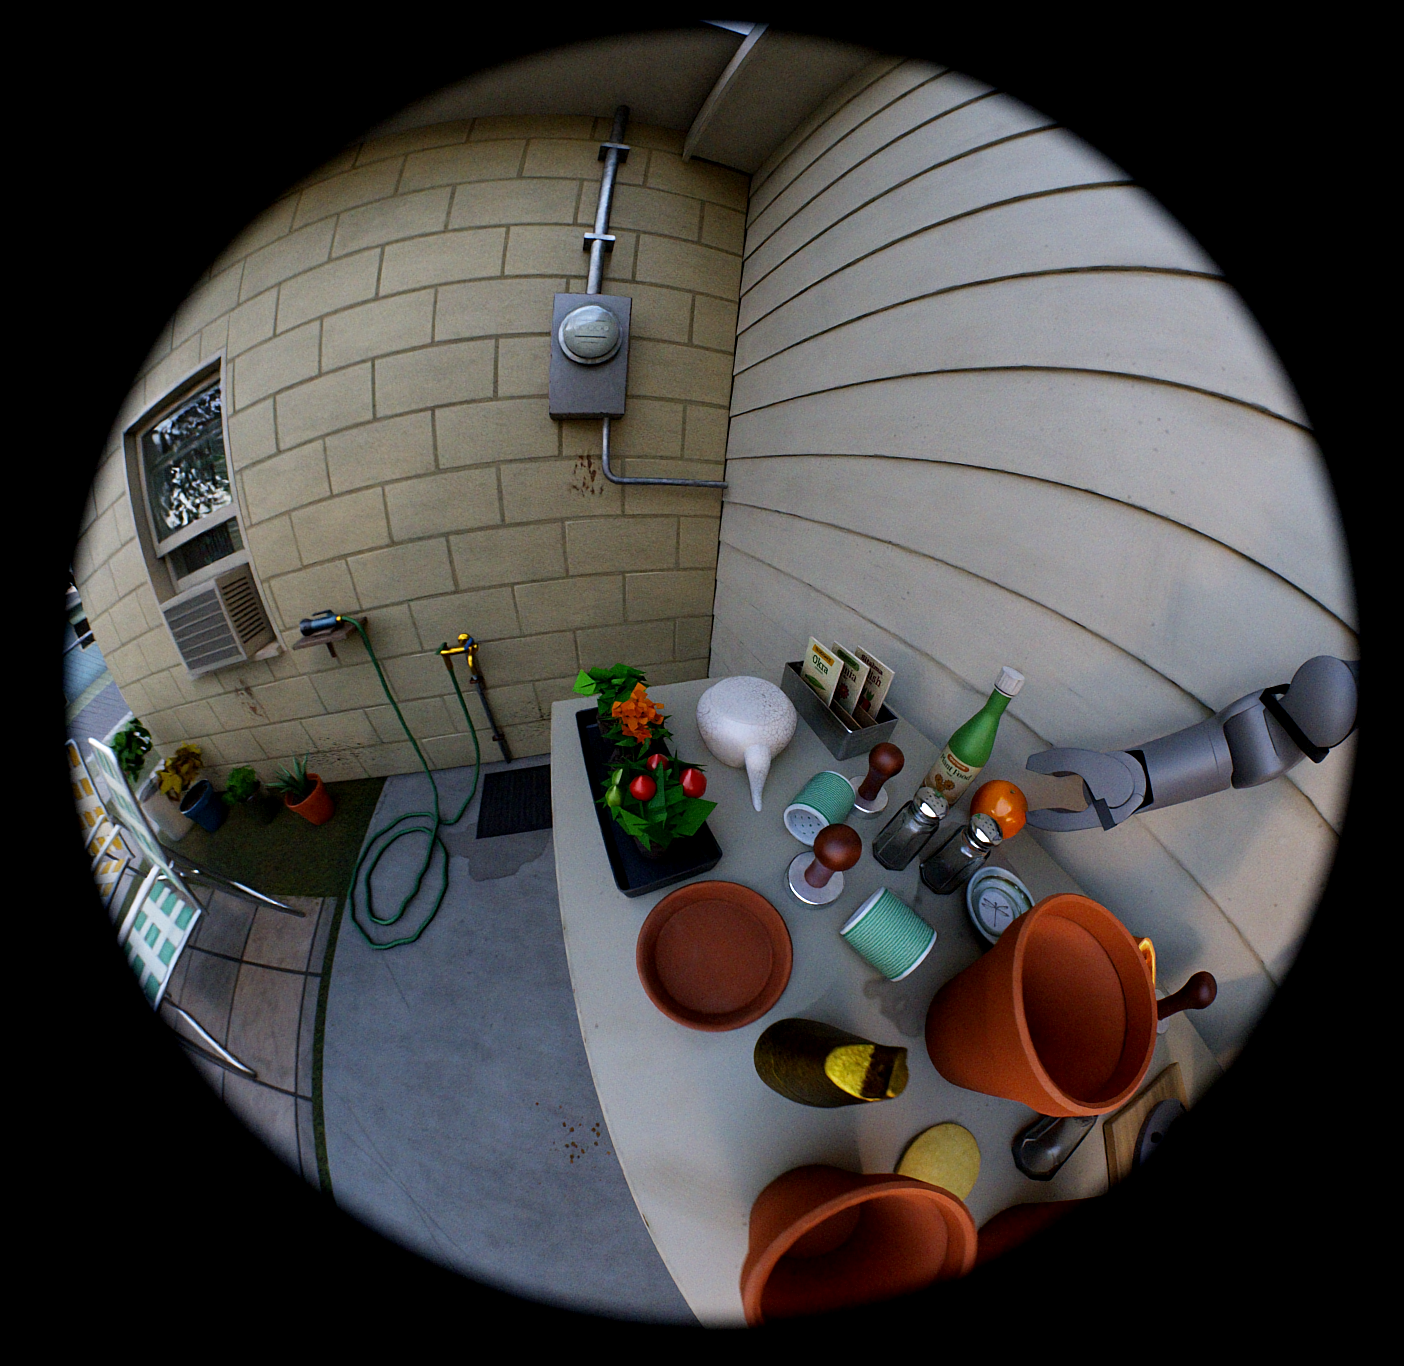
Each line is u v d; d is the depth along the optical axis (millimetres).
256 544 446
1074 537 234
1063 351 153
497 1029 484
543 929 764
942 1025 131
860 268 333
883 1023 160
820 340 501
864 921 200
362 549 680
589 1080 433
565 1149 264
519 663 1128
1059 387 183
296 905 486
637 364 744
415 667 951
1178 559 127
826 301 437
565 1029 535
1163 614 153
